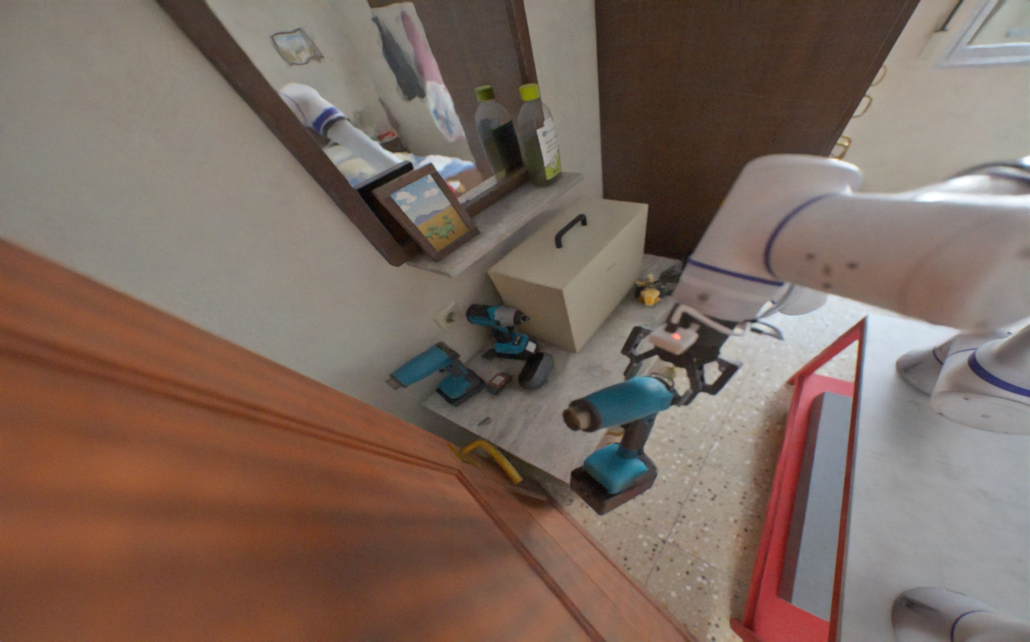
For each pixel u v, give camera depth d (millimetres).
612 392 418
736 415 1558
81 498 115
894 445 837
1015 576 651
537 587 380
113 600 99
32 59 295
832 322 1828
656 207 1186
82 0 301
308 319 593
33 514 102
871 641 622
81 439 132
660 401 435
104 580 102
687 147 963
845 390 1424
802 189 295
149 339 211
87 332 176
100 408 157
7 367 140
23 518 100
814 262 261
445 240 661
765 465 1397
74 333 168
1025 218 174
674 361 434
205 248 442
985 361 649
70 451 125
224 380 238
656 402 431
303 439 274
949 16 1625
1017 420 657
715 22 717
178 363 213
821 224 257
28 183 321
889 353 1006
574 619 400
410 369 727
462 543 325
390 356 785
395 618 178
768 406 1564
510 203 790
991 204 191
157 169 380
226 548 139
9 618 82
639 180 1126
